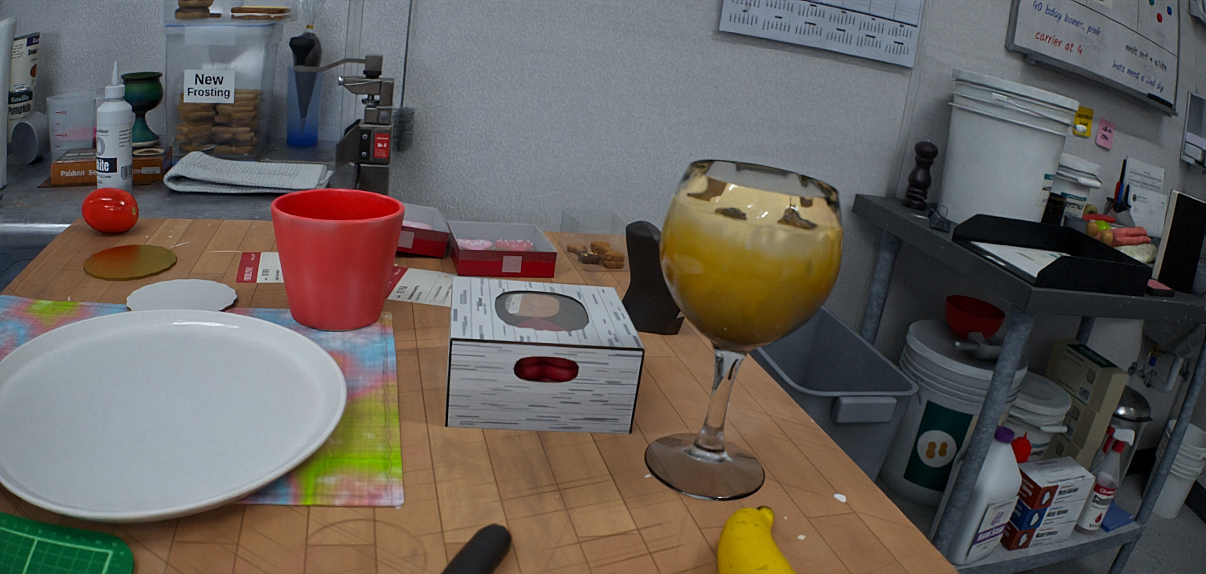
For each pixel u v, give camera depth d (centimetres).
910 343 169.0
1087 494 154.9
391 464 45.0
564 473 47.1
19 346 45.3
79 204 89.0
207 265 70.9
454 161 152.6
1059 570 187.2
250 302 64.2
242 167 107.2
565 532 41.6
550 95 151.8
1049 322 203.5
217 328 55.5
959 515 141.0
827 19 155.8
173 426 42.7
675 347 67.6
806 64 160.2
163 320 54.6
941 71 167.3
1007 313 198.2
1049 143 143.6
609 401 51.4
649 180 162.8
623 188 162.2
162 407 44.4
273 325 55.7
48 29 121.6
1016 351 128.5
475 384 49.4
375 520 40.1
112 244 72.8
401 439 48.0
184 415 44.0
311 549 36.9
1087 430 178.2
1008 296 122.7
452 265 80.0
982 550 149.1
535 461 47.9
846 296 184.1
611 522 43.0
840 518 45.8
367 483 42.9
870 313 174.7
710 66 156.2
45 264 65.1
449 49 144.2
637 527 42.8
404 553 38.0
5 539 29.9
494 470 46.3
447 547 39.0
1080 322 195.7
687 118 159.4
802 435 55.4
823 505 47.0
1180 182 198.3
